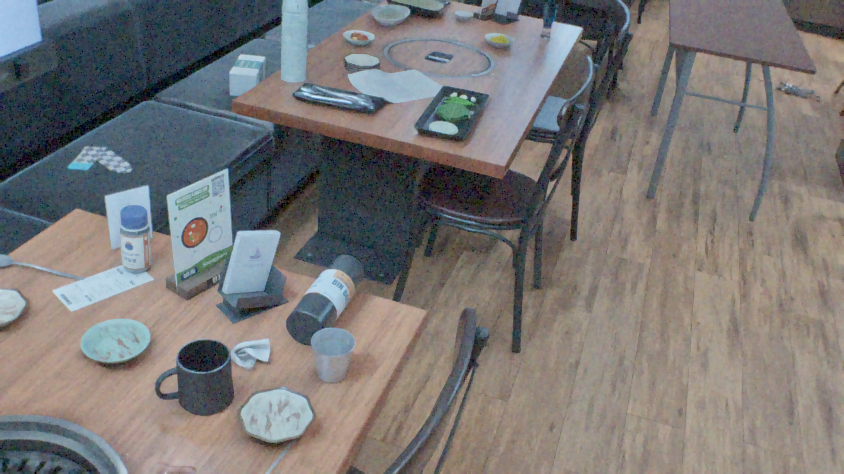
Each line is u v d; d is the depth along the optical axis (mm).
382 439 2269
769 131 3405
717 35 3460
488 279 3008
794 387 2658
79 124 2639
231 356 1384
